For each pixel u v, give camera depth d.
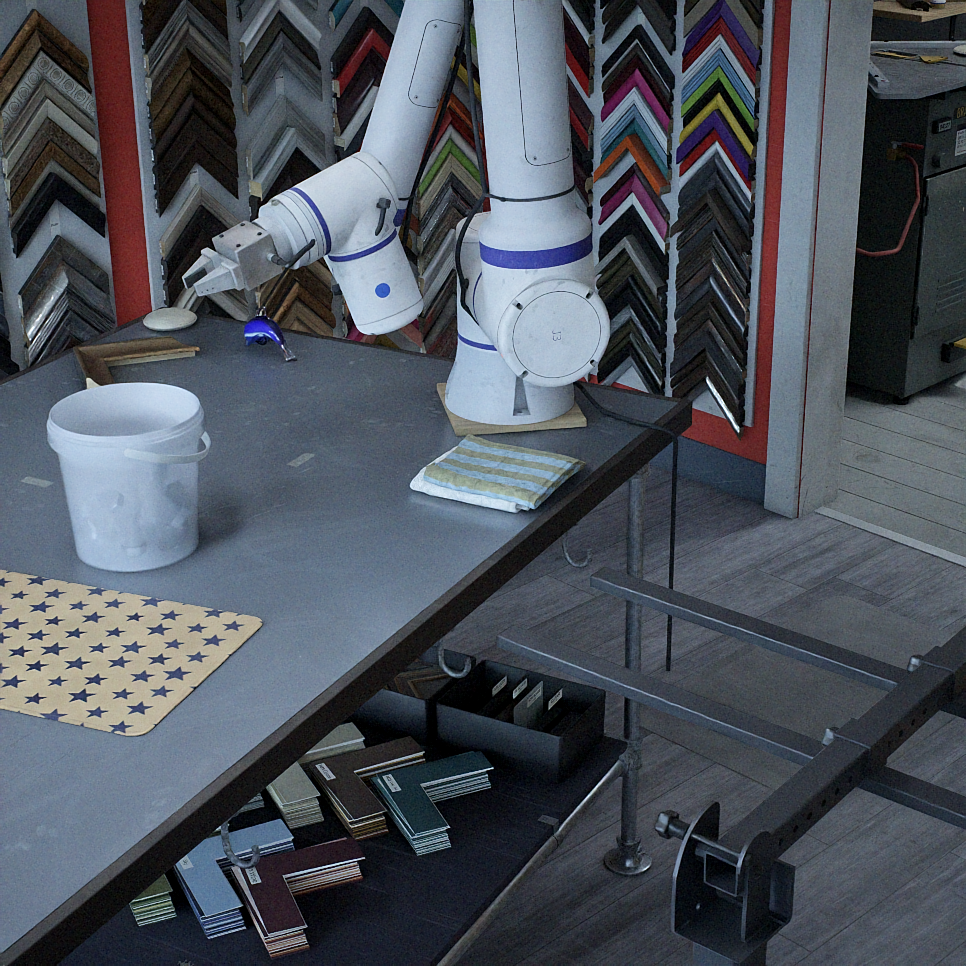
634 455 2.720
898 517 4.526
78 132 3.937
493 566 2.367
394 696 3.083
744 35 4.194
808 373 4.379
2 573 2.355
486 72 2.438
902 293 5.085
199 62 4.113
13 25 3.785
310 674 2.113
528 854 2.816
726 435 4.623
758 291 4.401
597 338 2.555
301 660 2.144
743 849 1.554
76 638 2.194
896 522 4.499
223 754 1.959
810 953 2.994
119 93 4.020
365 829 2.845
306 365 3.058
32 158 3.881
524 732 2.975
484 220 2.567
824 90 4.109
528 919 3.083
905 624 3.996
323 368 3.044
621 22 4.447
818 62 4.077
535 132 2.446
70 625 2.224
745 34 4.193
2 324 3.938
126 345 3.084
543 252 2.494
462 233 2.588
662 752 3.554
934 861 3.220
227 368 3.049
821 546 4.380
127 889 1.783
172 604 2.272
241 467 2.667
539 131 2.447
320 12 4.322
